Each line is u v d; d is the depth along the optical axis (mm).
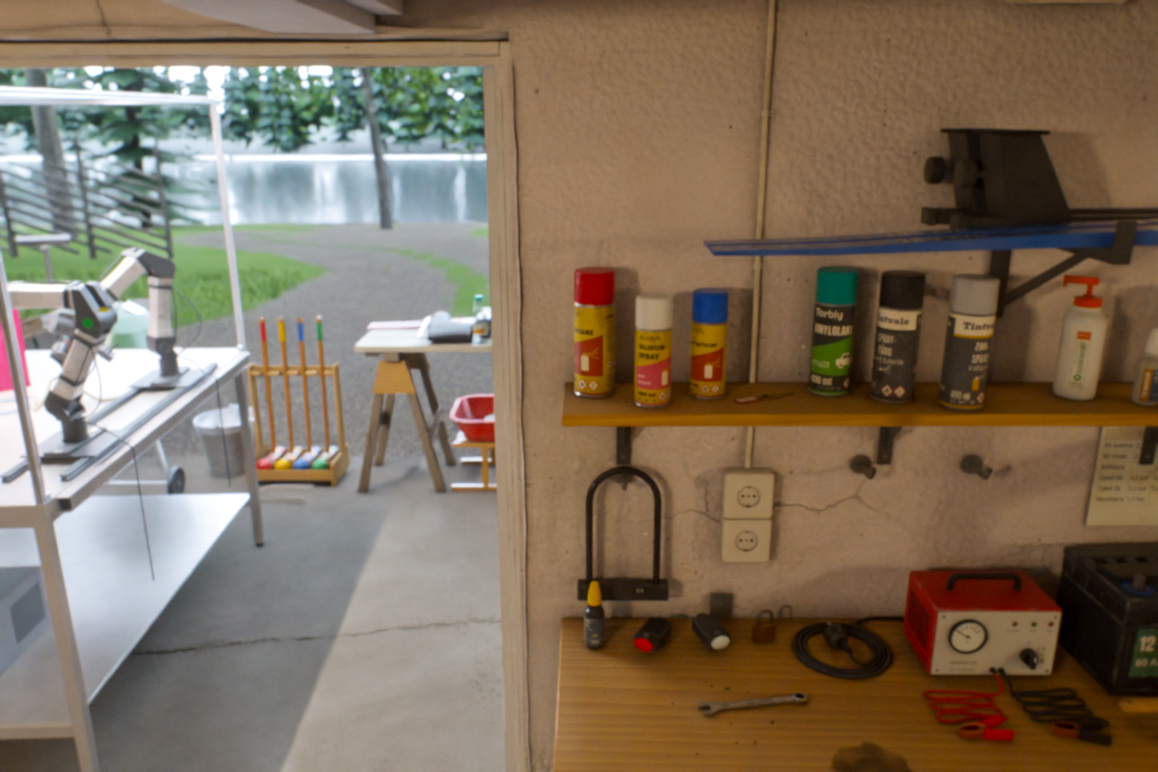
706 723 1329
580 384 1401
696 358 1377
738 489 1505
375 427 4084
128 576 2977
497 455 1831
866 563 1582
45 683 2418
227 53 1471
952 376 1328
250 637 3028
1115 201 1398
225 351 3417
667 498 1549
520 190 1403
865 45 1337
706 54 1340
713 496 1549
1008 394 1410
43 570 2138
